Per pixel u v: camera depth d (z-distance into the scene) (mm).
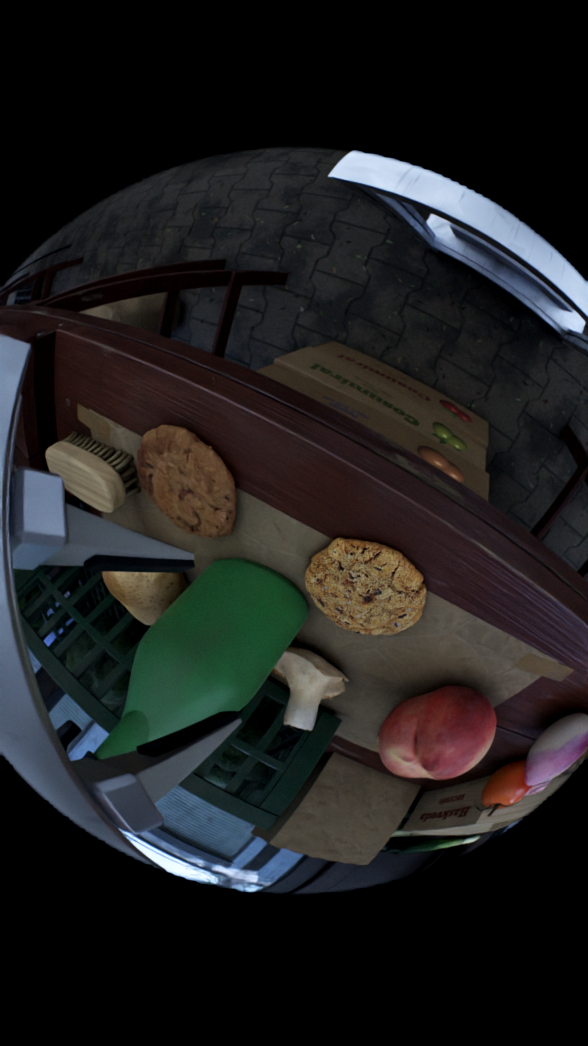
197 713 183
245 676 203
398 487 184
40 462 335
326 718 339
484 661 215
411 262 721
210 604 231
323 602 242
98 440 285
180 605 236
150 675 192
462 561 184
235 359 1168
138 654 209
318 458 193
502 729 252
